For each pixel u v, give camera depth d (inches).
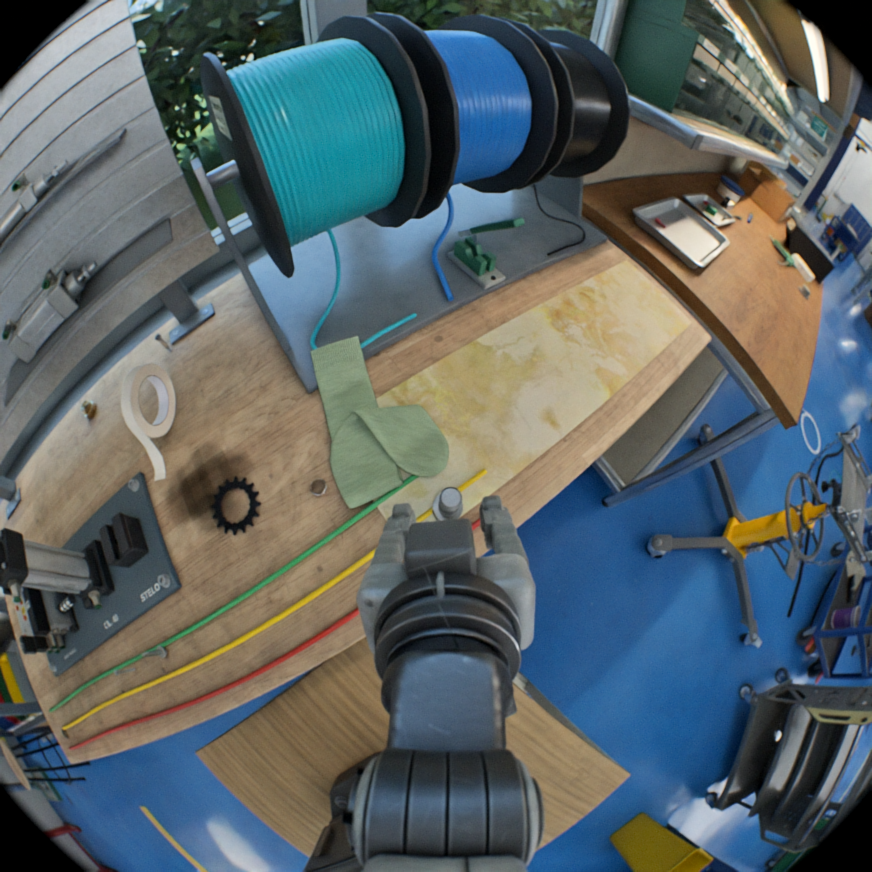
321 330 16.99
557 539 48.19
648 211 23.51
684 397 50.88
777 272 24.71
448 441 15.32
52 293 7.58
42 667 8.21
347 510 14.17
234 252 11.64
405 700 3.74
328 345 16.19
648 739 34.89
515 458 15.12
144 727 8.94
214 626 11.86
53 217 6.08
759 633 40.17
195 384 16.24
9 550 5.51
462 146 11.32
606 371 17.04
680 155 28.21
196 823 22.95
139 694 9.74
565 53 9.66
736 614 42.27
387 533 9.71
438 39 7.71
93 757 6.52
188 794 26.35
